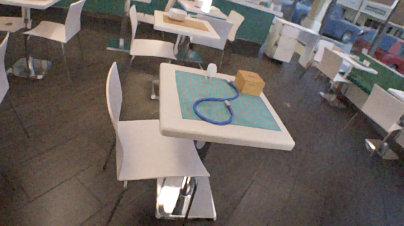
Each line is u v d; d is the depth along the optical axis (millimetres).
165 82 1138
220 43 2881
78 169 1502
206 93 1150
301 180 1969
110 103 906
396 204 1988
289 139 1008
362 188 2071
